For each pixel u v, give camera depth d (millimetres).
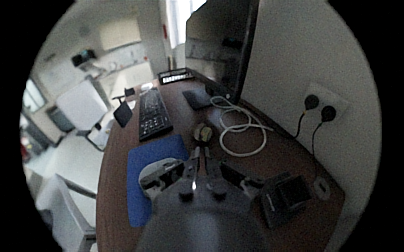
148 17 1369
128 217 151
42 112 788
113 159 259
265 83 340
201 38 297
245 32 139
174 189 77
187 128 348
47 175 642
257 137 305
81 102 563
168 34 1337
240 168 102
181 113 415
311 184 169
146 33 1625
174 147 287
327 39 86
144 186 78
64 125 1366
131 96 627
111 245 97
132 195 186
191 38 375
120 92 1867
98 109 761
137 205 171
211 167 99
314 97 159
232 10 133
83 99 581
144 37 1672
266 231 126
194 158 124
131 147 295
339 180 137
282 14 143
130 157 263
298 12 103
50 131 1016
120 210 159
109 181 206
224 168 116
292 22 136
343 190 119
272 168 225
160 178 91
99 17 823
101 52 1374
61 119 1247
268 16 182
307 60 163
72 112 478
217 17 182
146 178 84
